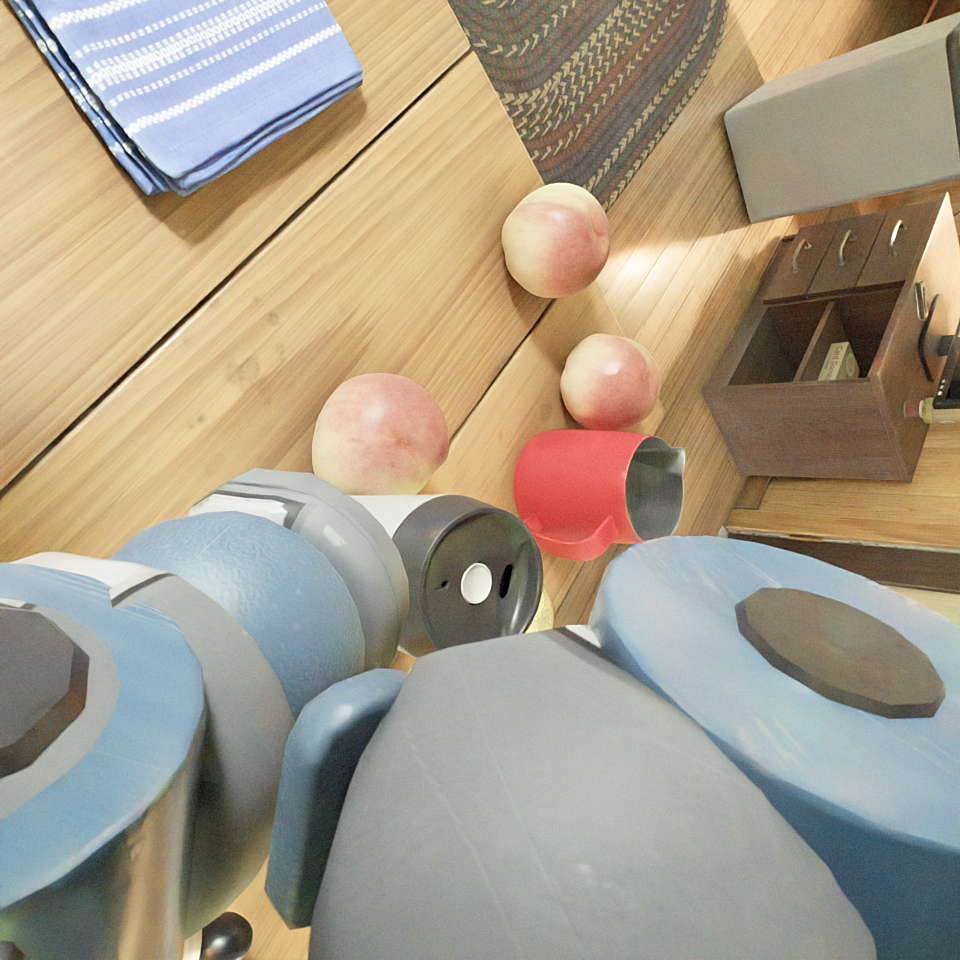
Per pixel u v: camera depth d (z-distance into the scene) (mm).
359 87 476
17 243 347
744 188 2312
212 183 411
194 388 408
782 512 2278
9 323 346
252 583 55
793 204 2251
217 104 396
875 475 2106
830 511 2186
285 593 56
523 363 591
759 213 2330
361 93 477
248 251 427
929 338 2070
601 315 660
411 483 429
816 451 2154
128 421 384
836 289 2173
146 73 371
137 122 362
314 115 435
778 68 2501
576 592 1833
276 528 61
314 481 71
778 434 2181
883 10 3164
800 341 2364
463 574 312
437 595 302
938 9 3172
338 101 465
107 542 379
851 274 2184
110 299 376
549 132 1699
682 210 2113
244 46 410
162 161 368
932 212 2164
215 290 424
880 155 2034
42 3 336
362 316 483
